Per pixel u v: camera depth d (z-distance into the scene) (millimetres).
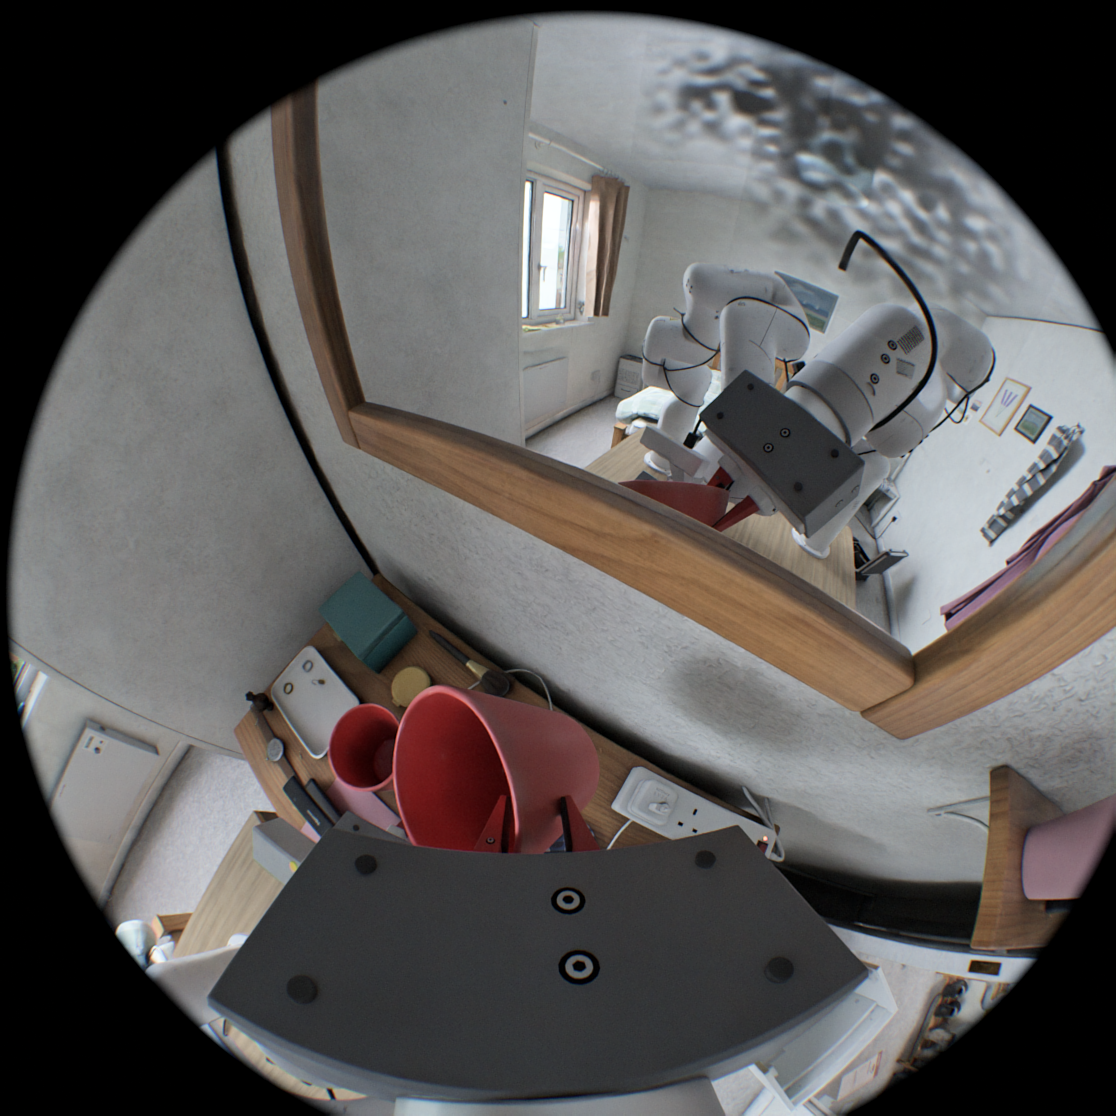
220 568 304
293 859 85
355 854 54
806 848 482
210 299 113
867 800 218
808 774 246
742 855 65
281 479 354
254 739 321
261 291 157
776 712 207
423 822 142
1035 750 63
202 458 218
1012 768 81
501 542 252
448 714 170
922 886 347
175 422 159
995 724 84
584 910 51
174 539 215
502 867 62
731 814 327
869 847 309
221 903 146
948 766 125
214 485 251
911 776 157
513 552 253
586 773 165
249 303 184
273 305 169
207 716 320
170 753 648
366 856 53
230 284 123
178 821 520
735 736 269
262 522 352
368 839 60
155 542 187
